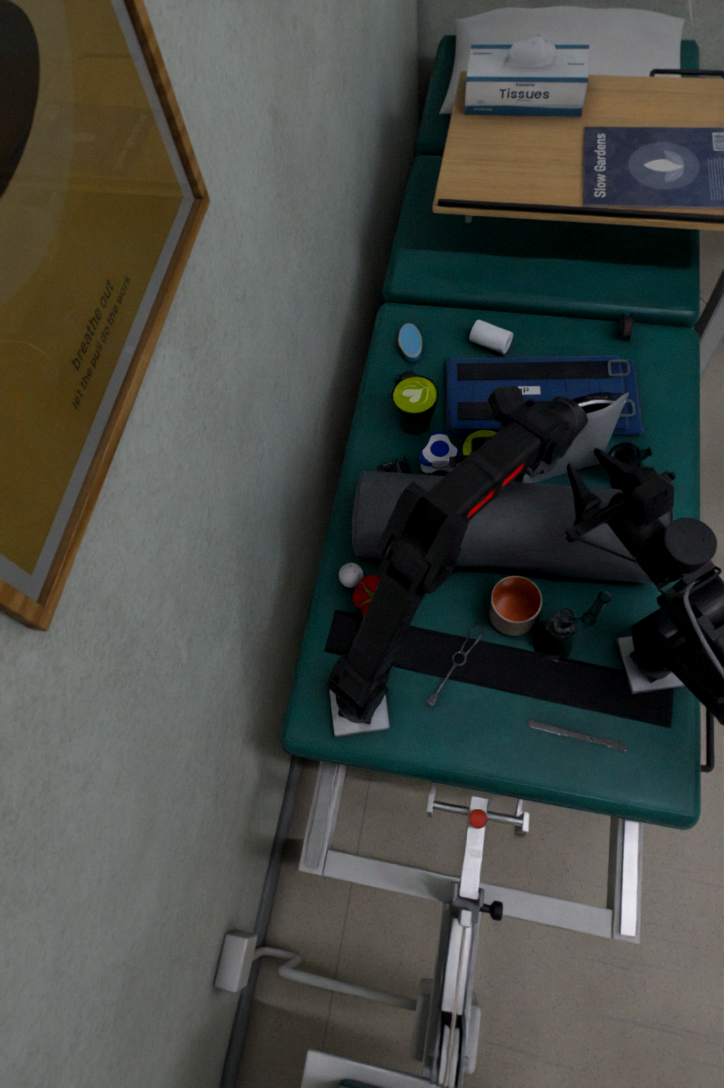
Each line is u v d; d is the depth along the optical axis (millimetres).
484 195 1362
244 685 1235
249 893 1461
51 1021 730
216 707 1105
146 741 867
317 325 1394
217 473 980
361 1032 1523
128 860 862
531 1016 1507
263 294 1066
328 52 1226
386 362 1468
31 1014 690
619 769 1101
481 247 1574
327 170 1318
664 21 1697
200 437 906
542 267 1534
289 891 1650
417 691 1180
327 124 1278
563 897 1593
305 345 1328
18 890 640
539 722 1136
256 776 1393
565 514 1127
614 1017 1493
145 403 752
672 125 1395
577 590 1227
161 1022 1050
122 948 879
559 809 1669
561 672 1167
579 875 1608
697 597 909
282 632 1443
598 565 1134
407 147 2139
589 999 1510
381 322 1515
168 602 877
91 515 677
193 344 849
